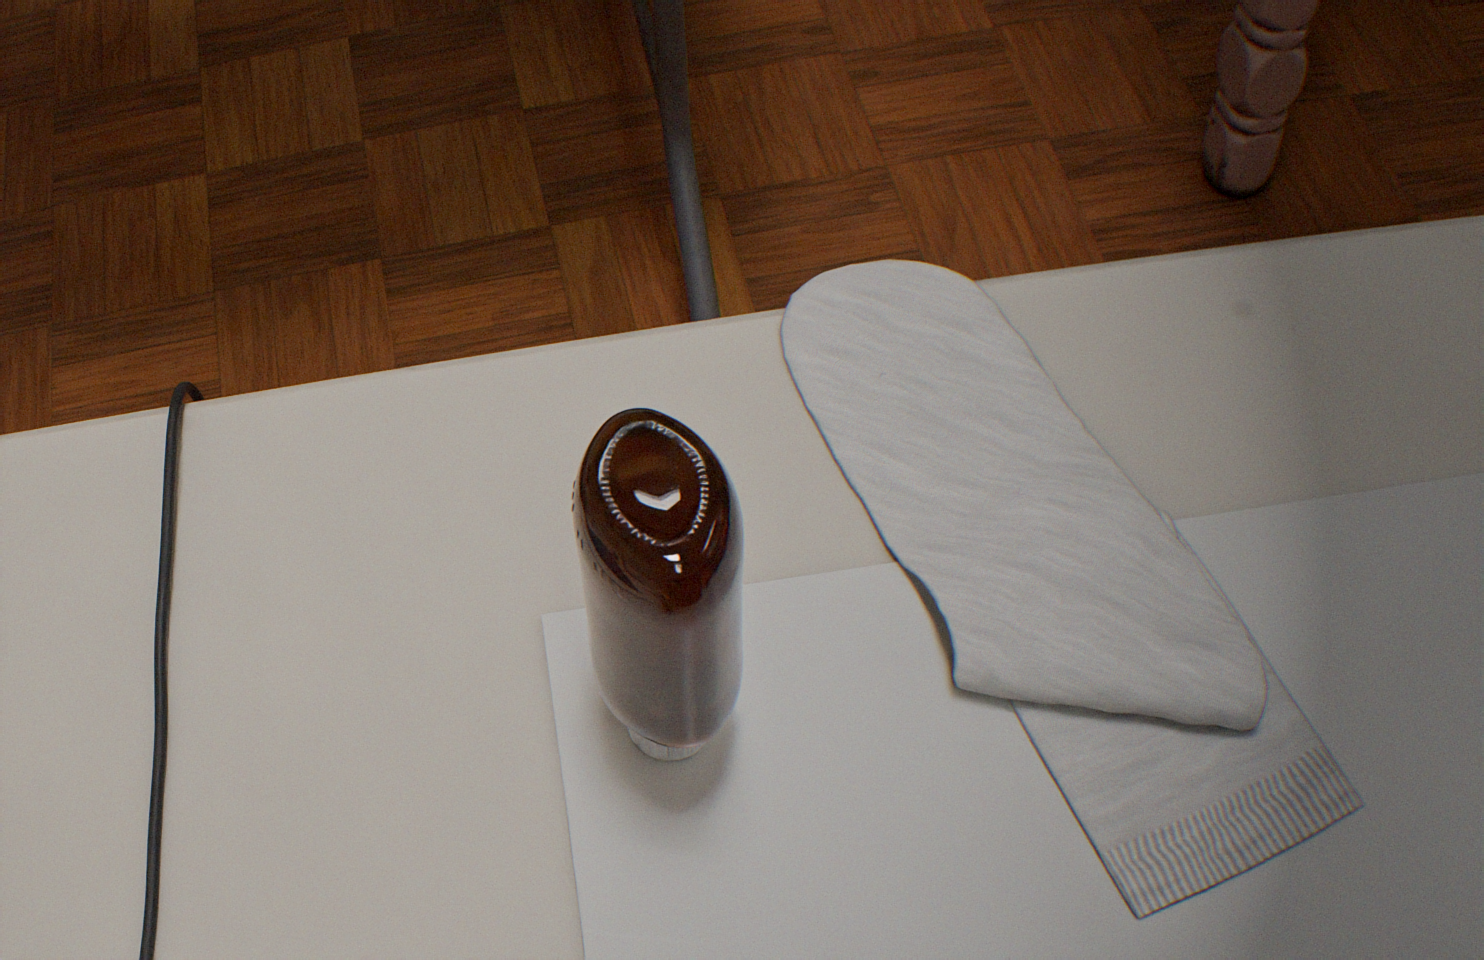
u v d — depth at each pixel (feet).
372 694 1.727
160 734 1.737
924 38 5.300
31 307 5.466
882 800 1.548
